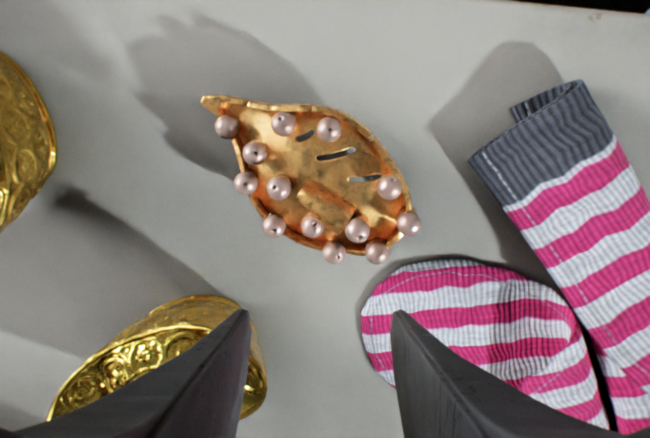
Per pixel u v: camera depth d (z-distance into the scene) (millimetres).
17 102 188
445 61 184
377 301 210
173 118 200
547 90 180
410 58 185
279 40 188
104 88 200
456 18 180
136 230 216
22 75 200
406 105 190
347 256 209
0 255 225
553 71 181
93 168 210
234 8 187
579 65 180
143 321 205
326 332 219
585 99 172
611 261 184
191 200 209
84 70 199
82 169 210
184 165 205
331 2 183
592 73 180
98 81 200
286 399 231
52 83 202
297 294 216
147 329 195
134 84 198
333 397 228
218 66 193
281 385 229
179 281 220
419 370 113
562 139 175
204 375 99
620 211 179
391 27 183
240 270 216
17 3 195
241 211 208
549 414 80
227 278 217
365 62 187
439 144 192
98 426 72
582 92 172
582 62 180
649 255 181
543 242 187
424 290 206
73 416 78
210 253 215
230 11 187
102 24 193
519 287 201
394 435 230
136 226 215
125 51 195
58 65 200
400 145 194
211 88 196
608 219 180
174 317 197
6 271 227
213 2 187
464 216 199
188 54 193
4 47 200
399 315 141
